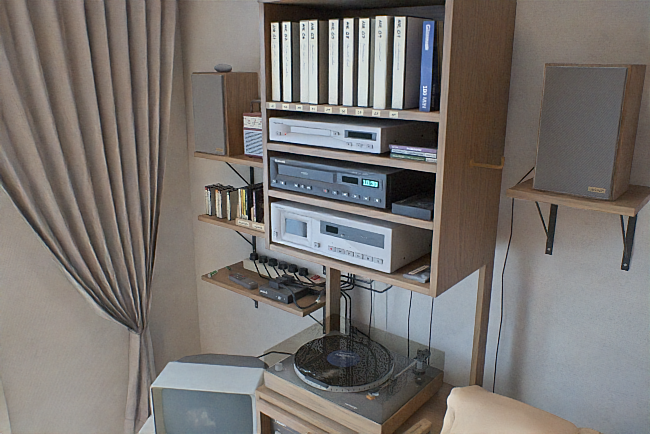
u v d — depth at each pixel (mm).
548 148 1220
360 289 1949
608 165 1151
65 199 1941
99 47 1896
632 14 1262
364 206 1382
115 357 2286
